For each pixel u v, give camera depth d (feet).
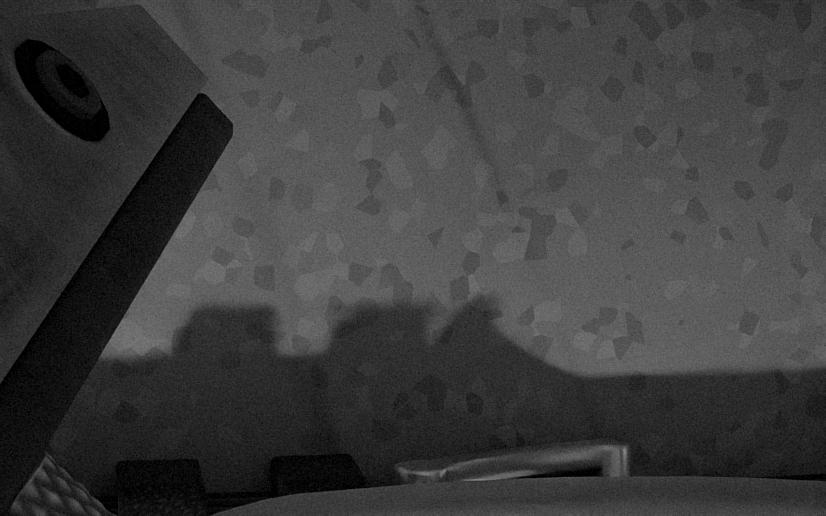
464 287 0.308
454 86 0.303
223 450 0.305
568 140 0.308
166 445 0.303
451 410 0.310
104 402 0.301
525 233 0.308
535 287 0.310
